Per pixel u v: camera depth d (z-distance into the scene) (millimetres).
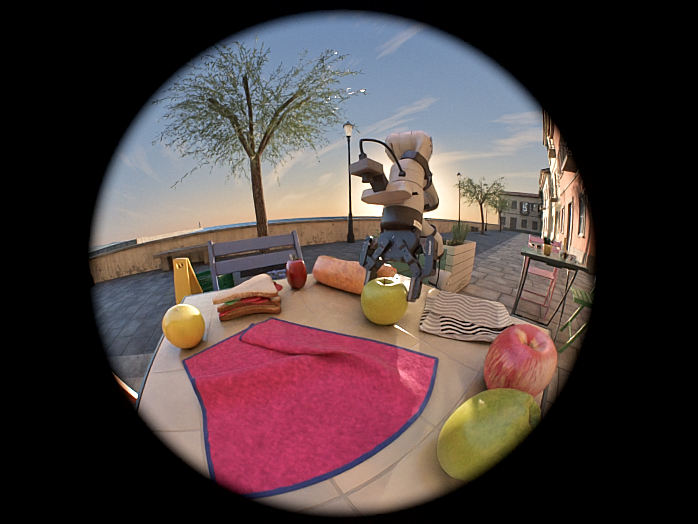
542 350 80
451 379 152
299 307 340
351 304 351
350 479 66
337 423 118
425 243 259
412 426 108
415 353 203
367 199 285
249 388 138
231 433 91
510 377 87
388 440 98
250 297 292
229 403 120
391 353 209
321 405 138
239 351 204
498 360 108
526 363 80
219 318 270
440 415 113
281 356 205
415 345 221
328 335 252
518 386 78
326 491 55
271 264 812
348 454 88
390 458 81
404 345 224
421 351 208
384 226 296
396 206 274
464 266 1823
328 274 414
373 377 165
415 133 279
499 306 254
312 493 53
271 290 301
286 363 171
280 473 66
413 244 268
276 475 63
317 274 444
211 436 80
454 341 215
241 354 199
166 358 155
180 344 167
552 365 64
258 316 302
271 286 315
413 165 278
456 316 266
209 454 62
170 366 144
